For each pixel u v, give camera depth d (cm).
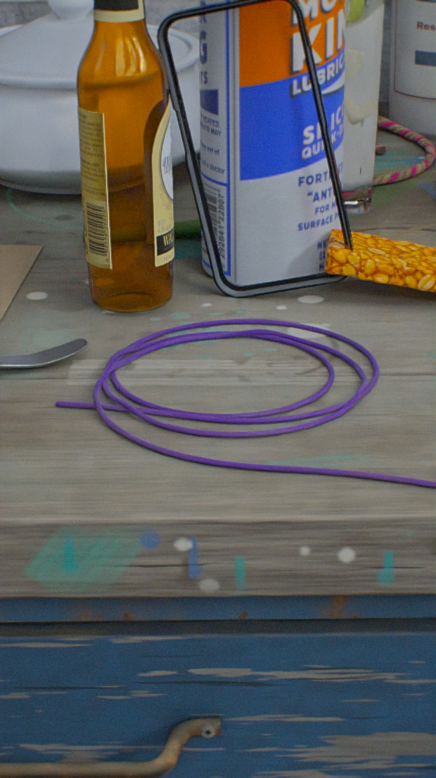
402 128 133.0
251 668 87.1
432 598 85.5
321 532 79.1
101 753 89.1
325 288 104.7
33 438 86.5
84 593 80.3
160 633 86.6
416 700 87.9
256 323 99.4
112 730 88.5
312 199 102.9
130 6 95.1
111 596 80.4
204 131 103.4
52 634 86.6
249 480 82.2
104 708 88.0
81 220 116.5
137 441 85.5
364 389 90.2
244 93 100.1
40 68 118.5
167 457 84.4
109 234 98.7
